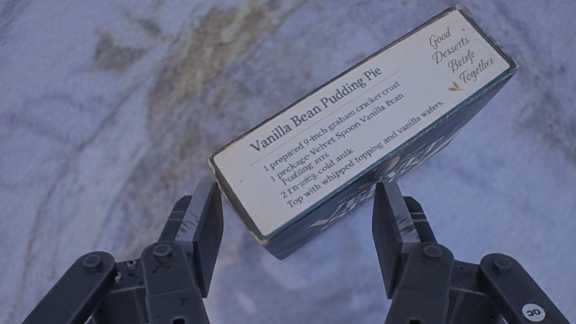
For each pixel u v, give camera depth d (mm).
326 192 126
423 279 98
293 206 125
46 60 241
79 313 87
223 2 246
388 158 128
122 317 105
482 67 137
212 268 134
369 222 212
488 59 138
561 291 199
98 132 228
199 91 232
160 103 231
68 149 226
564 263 203
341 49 236
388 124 131
